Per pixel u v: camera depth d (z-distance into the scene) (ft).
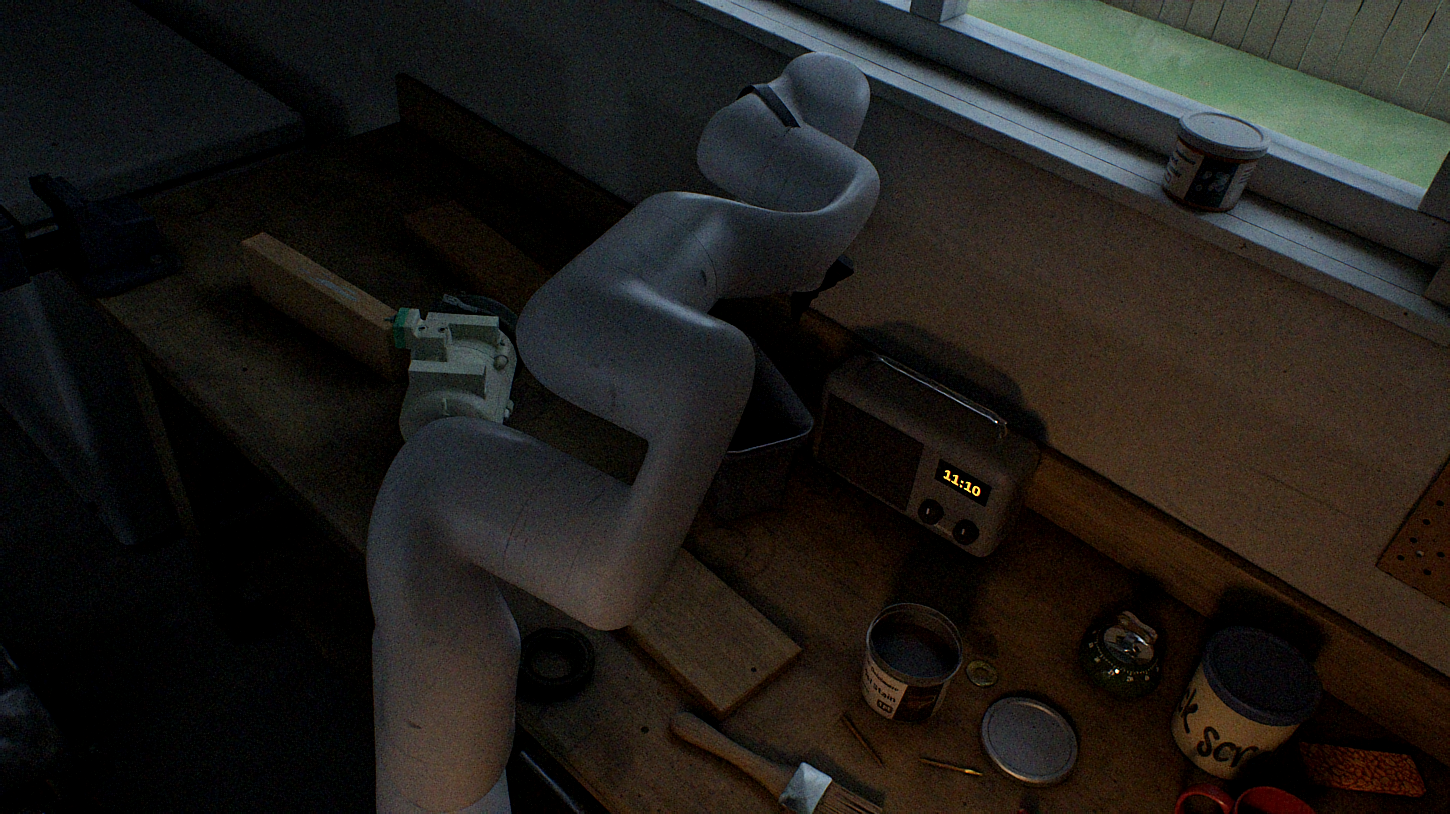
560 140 5.735
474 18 5.782
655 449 2.028
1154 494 4.152
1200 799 3.549
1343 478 3.610
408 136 6.479
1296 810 3.235
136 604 7.354
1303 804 3.207
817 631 3.938
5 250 4.781
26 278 4.907
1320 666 3.891
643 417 2.076
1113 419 4.131
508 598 3.934
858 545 4.276
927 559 4.251
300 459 4.377
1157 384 3.935
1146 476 4.141
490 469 2.092
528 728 3.645
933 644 3.722
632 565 2.018
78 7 7.777
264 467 4.405
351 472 4.346
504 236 5.743
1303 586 3.887
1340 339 3.418
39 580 7.437
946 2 4.093
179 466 6.134
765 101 2.742
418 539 2.081
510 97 5.871
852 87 2.824
